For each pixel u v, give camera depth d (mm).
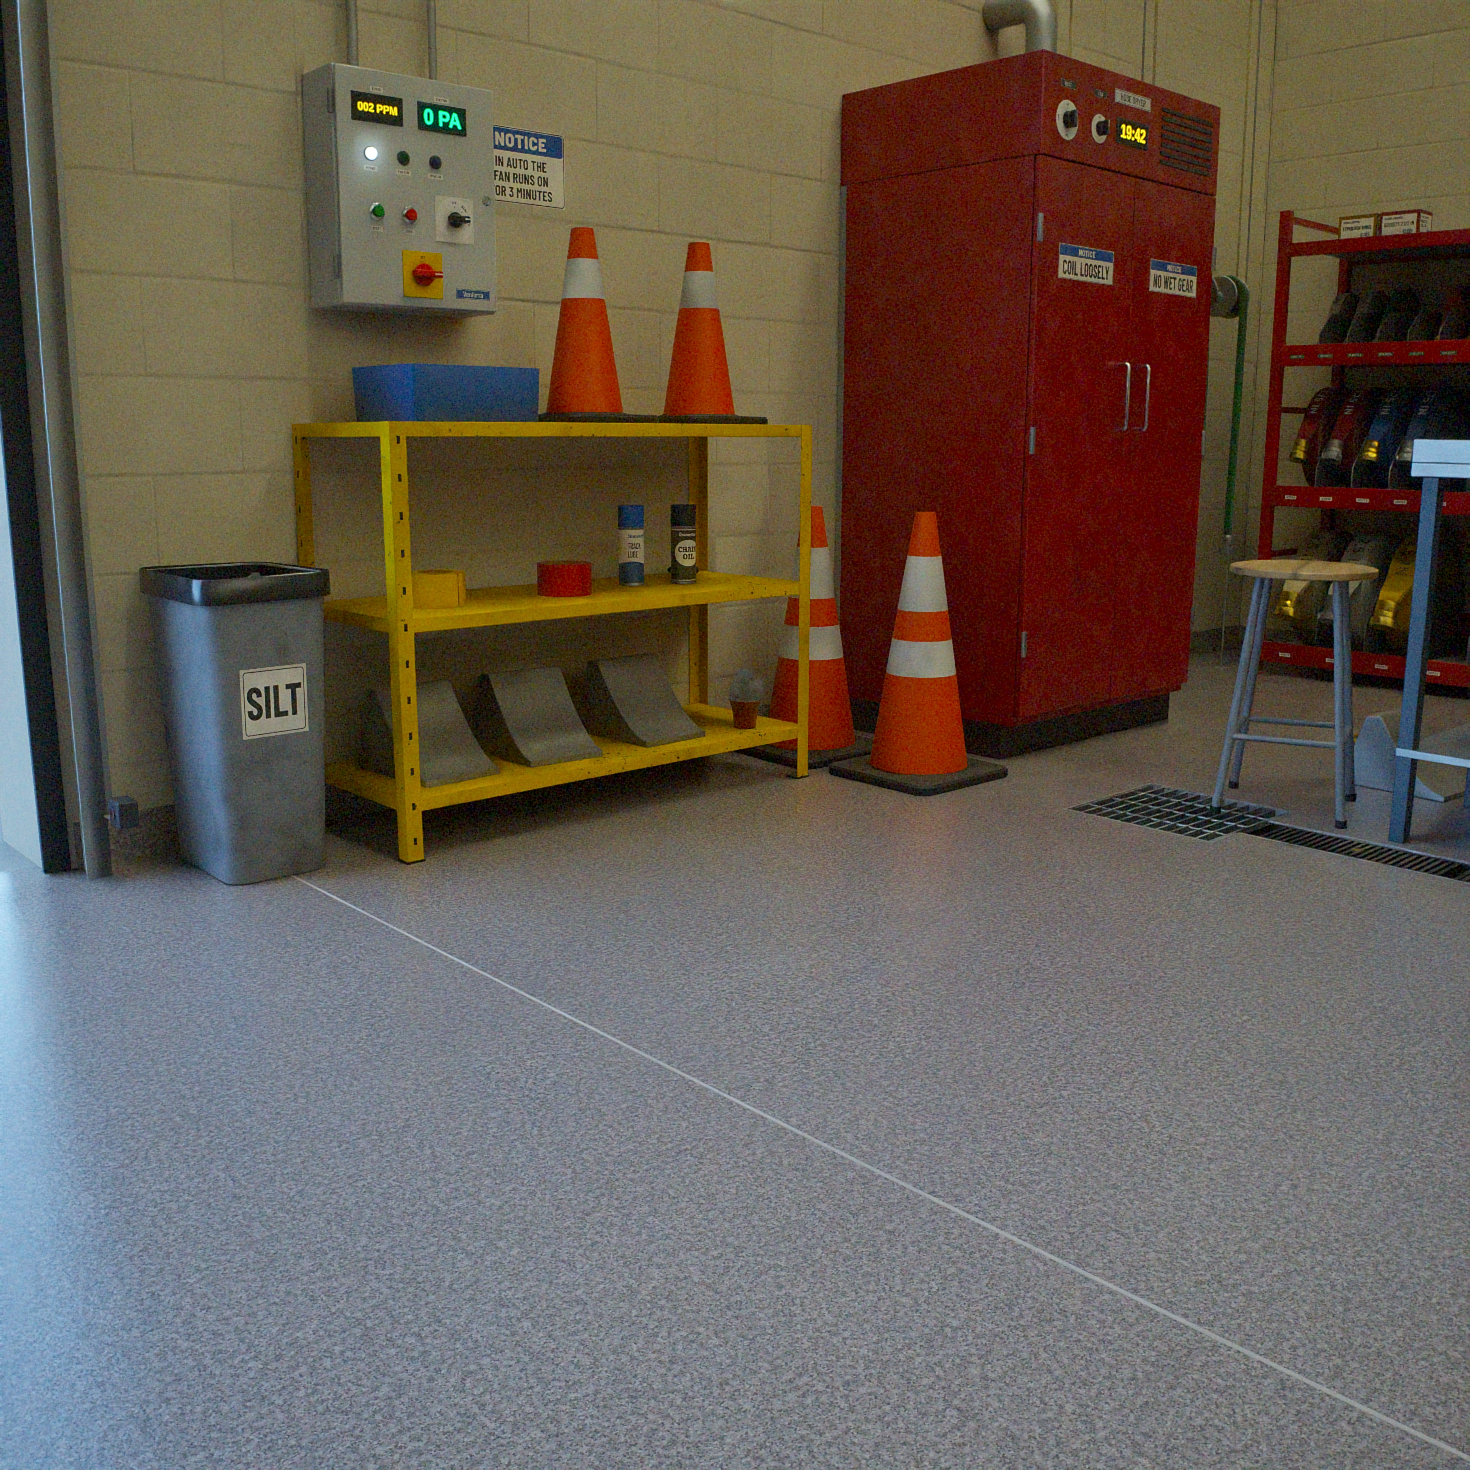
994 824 3329
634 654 3896
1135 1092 1958
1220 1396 1322
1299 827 3306
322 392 3167
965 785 3674
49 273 2632
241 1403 1307
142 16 2773
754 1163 1766
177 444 2965
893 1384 1345
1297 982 2355
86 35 2708
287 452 3134
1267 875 2939
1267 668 5622
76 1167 1734
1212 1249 1571
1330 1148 1795
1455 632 5332
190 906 2721
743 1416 1300
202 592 2682
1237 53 5480
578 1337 1416
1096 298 3874
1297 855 3081
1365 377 5596
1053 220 3694
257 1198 1671
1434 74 5224
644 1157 1780
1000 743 3990
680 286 3803
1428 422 5019
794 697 3971
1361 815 3411
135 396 2890
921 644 3667
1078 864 3016
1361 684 5263
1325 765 3939
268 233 3024
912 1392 1333
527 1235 1601
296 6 2981
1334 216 5591
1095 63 4876
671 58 3664
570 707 3456
